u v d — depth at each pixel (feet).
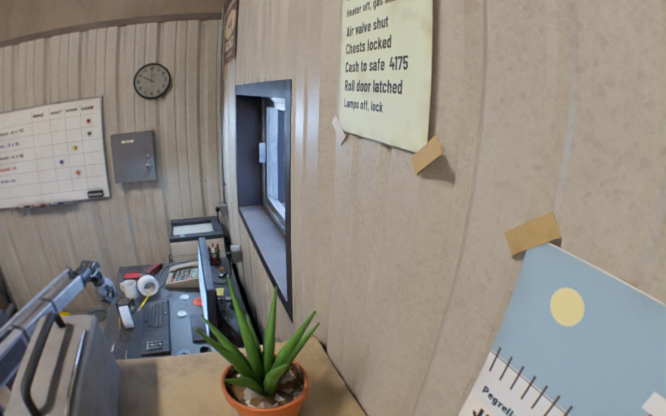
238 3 4.942
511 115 0.778
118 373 1.779
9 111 5.900
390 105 1.278
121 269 6.569
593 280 0.573
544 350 0.688
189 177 8.398
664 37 0.360
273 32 2.892
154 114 7.551
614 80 0.490
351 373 1.943
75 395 1.086
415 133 1.157
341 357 2.100
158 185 8.151
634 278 0.495
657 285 0.435
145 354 4.233
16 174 6.471
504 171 0.829
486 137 0.874
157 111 7.584
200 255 4.905
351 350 1.910
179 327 5.026
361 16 1.373
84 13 6.668
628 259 0.515
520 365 0.759
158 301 5.531
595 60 0.520
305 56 2.137
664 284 0.420
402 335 1.408
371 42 1.334
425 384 1.218
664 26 0.351
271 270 3.871
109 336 4.515
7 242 6.836
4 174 6.312
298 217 2.609
